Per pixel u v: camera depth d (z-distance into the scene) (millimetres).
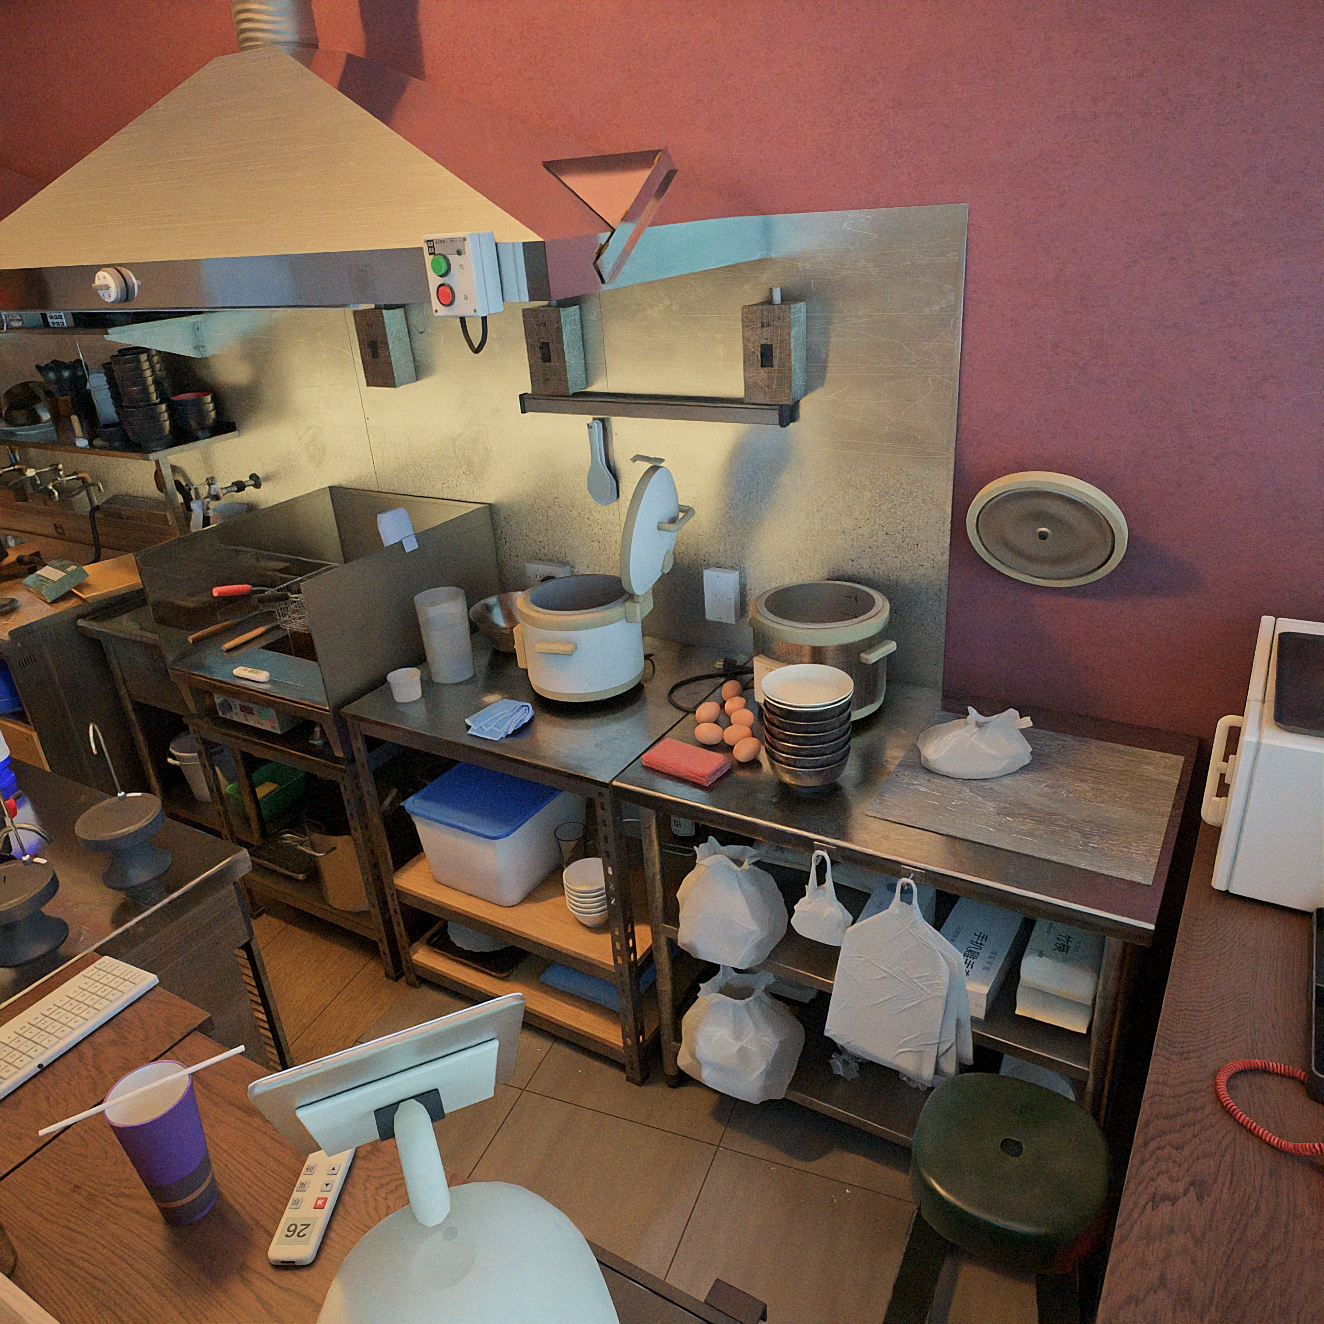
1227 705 1854
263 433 2954
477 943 2542
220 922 1762
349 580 2241
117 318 2939
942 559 2025
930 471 1966
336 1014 2514
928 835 1673
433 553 2454
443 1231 661
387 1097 724
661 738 2033
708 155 1946
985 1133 1535
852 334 1938
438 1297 621
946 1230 1455
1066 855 1594
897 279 1854
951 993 1633
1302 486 1655
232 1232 1103
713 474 2221
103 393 3134
